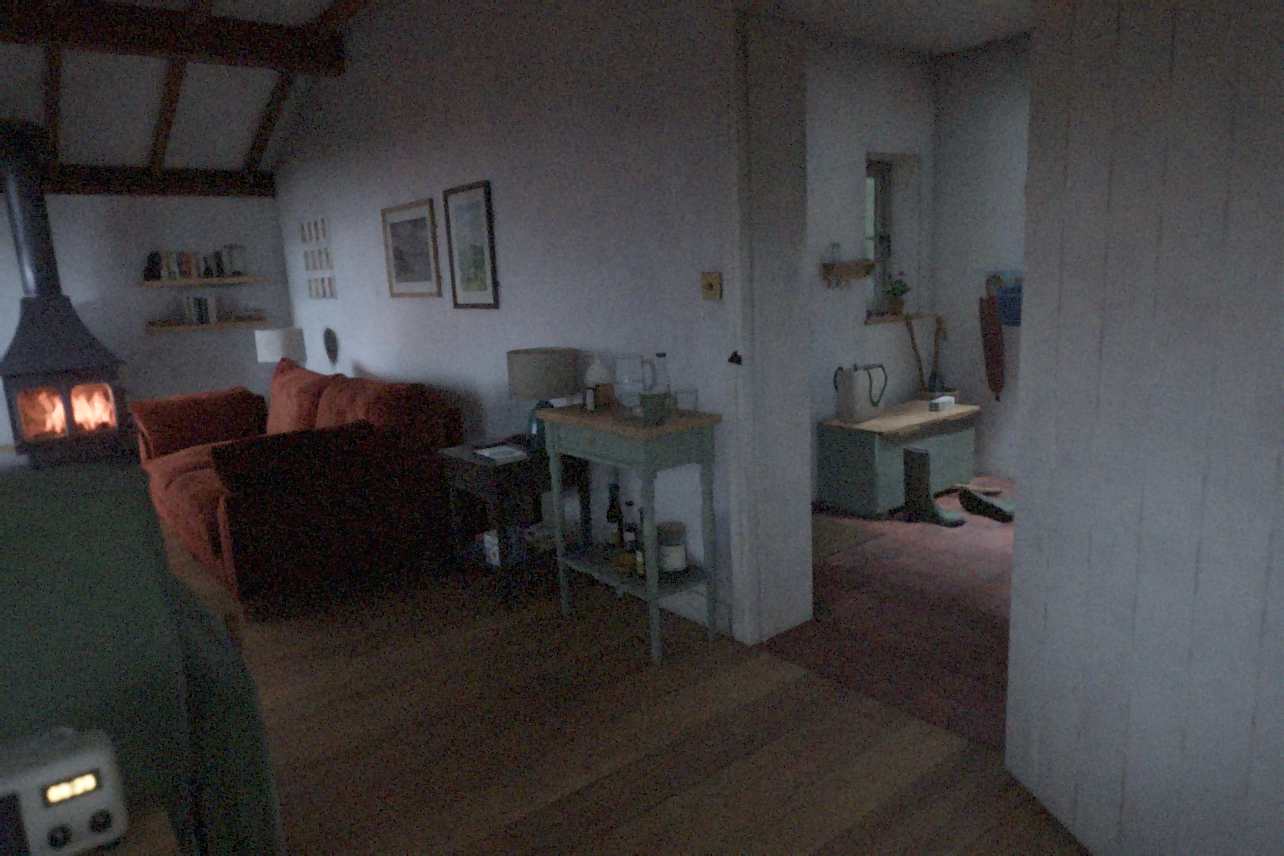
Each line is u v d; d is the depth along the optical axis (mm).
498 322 3884
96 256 5622
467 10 3659
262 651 2985
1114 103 1529
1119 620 1621
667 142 2778
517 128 3489
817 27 4022
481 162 3771
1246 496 1310
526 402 3794
